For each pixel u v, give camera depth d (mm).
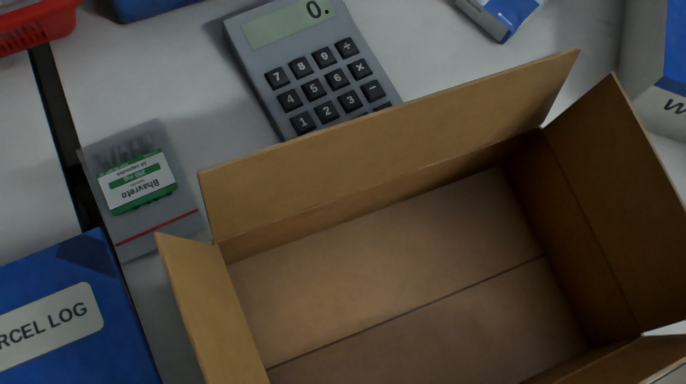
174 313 495
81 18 563
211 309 372
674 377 1301
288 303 502
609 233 451
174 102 549
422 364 499
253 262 508
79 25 561
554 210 504
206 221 521
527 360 510
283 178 395
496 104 427
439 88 584
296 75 552
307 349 493
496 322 517
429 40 598
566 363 492
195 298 358
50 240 500
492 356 508
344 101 550
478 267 529
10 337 453
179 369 483
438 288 520
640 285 436
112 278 476
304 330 497
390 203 528
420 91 580
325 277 512
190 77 558
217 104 553
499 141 480
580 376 412
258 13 559
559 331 520
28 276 468
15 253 494
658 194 404
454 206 543
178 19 574
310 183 414
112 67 552
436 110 402
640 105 564
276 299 502
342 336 499
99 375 453
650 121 582
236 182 377
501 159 541
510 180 555
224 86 559
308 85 550
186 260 370
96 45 557
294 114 545
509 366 507
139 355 461
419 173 473
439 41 599
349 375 490
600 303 483
